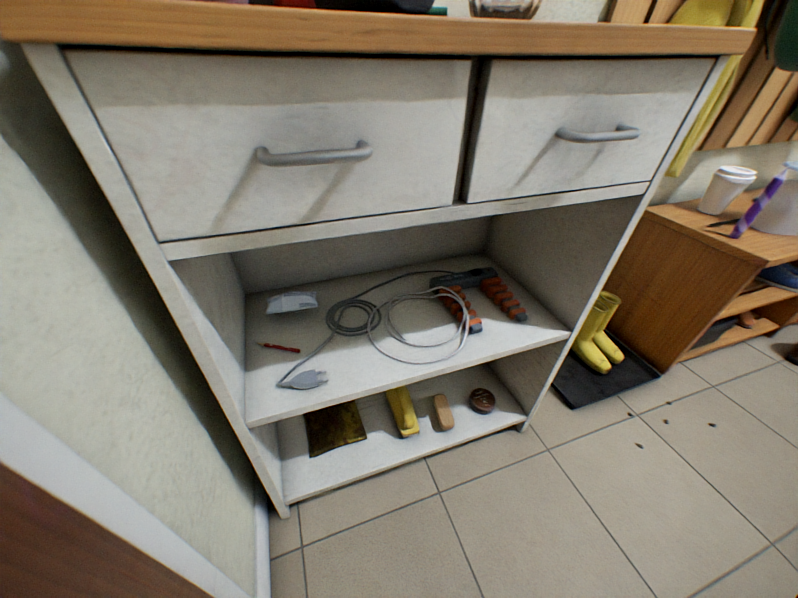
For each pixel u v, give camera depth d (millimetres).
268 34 230
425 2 306
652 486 813
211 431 528
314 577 661
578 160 406
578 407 967
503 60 306
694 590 662
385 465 760
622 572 681
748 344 1214
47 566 170
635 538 727
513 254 796
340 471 747
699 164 1033
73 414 246
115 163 255
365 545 704
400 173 339
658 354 1090
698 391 1043
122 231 372
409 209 368
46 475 199
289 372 562
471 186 377
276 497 666
